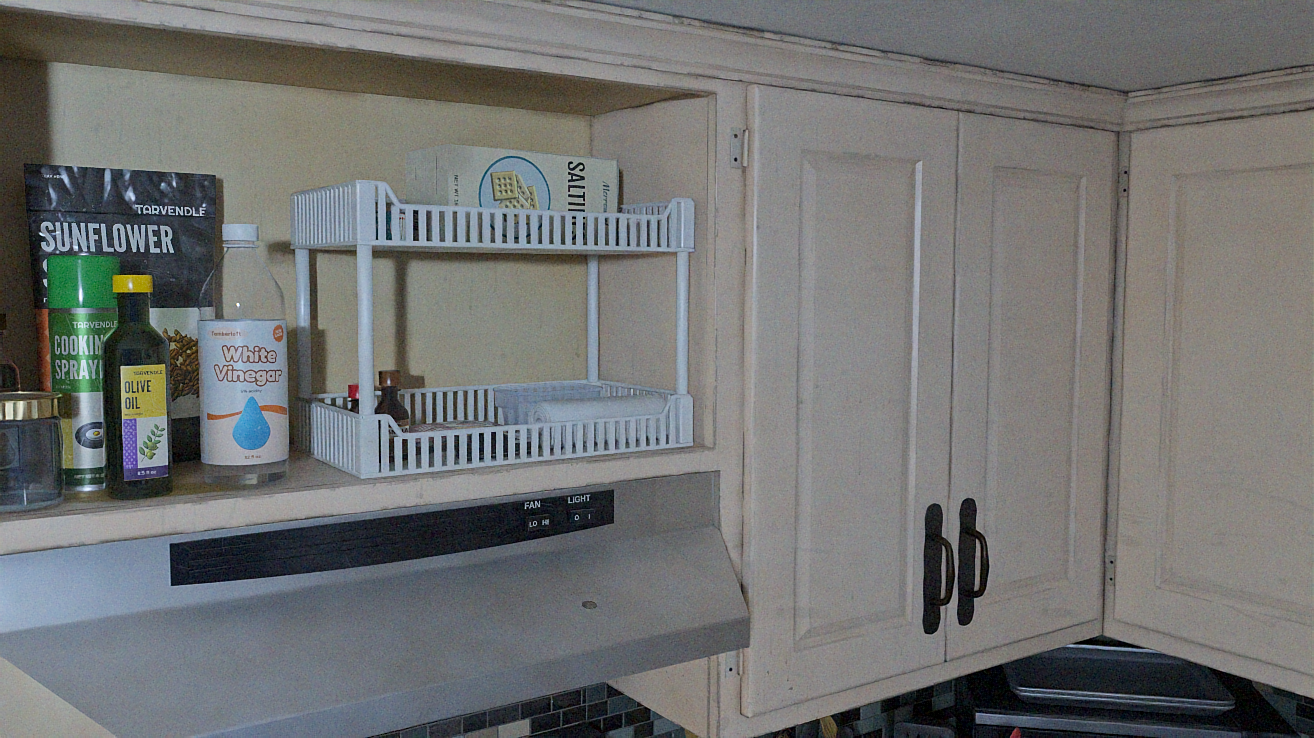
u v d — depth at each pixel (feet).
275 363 3.546
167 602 3.271
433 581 3.663
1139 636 5.798
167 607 3.268
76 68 3.950
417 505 3.712
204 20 3.240
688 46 4.142
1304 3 3.810
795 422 4.555
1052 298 5.463
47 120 3.910
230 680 3.010
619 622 3.616
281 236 4.391
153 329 3.375
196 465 3.951
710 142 4.352
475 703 3.222
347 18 3.453
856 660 4.843
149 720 2.808
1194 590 5.492
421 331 4.748
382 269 4.633
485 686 3.237
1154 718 5.558
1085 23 4.122
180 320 3.945
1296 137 4.994
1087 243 5.591
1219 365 5.328
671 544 4.197
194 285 4.007
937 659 5.144
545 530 3.965
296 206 4.202
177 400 3.942
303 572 3.481
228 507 3.365
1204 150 5.347
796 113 4.454
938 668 5.251
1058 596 5.638
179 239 3.999
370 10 3.472
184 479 3.678
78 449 3.464
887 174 4.773
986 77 5.014
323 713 2.967
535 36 3.802
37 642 3.025
